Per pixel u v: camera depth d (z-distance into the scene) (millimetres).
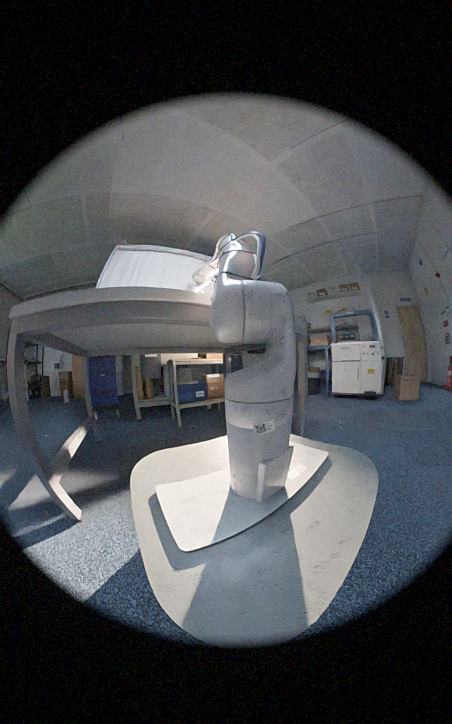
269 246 2115
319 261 2235
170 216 996
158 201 555
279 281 3695
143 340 647
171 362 1202
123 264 646
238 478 161
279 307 145
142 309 248
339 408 1247
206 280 626
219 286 151
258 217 1253
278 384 145
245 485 154
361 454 175
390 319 1546
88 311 154
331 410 1252
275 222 1326
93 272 1365
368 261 1293
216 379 1463
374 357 1110
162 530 65
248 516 111
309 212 825
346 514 55
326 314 3275
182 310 312
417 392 465
